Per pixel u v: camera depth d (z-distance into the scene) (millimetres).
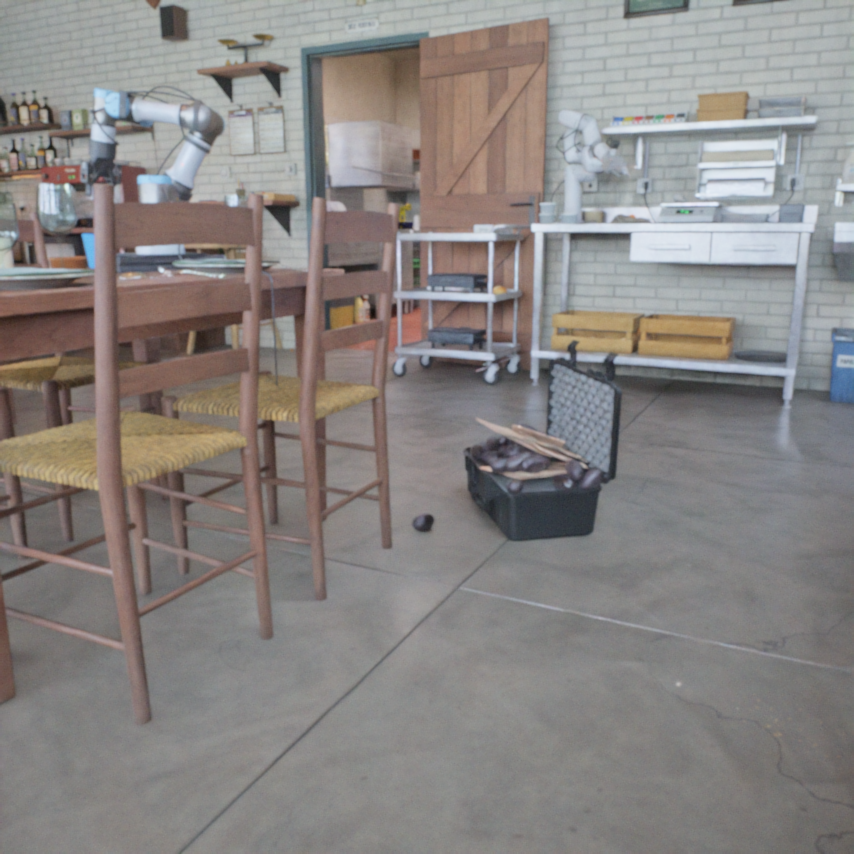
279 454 3066
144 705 1367
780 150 4056
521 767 1263
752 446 3173
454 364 5176
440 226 5013
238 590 1894
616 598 1851
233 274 1928
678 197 4221
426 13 4838
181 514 1940
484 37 4596
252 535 1607
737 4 4052
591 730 1358
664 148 4390
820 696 1453
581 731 1355
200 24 5607
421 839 1111
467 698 1453
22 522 2050
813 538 2212
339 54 5288
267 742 1326
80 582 1937
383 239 1865
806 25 3957
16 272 1422
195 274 1938
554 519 2193
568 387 2462
